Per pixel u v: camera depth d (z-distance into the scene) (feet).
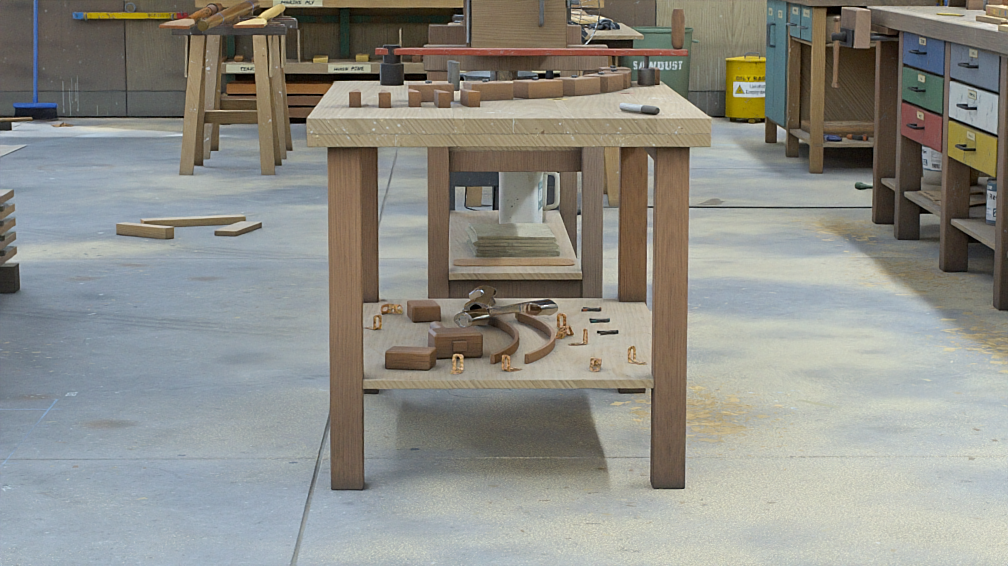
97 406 19.375
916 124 28.509
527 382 16.410
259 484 16.664
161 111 48.814
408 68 46.995
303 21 48.521
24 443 17.980
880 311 24.243
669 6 48.696
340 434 16.424
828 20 37.778
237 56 47.591
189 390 20.051
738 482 16.743
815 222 31.575
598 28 34.552
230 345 22.217
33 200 34.029
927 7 30.774
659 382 16.413
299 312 24.132
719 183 36.423
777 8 41.474
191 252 28.590
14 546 14.985
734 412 19.168
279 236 30.086
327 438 18.186
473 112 16.479
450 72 18.806
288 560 14.661
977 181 30.503
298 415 19.027
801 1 37.992
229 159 40.106
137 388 20.135
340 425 16.414
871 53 40.477
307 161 39.779
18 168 38.558
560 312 19.275
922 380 20.538
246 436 18.238
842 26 30.862
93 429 18.486
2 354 21.733
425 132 15.982
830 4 37.377
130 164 39.235
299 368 21.060
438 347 17.130
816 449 17.809
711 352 21.883
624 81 18.897
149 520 15.647
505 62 21.695
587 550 14.906
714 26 48.778
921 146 29.619
